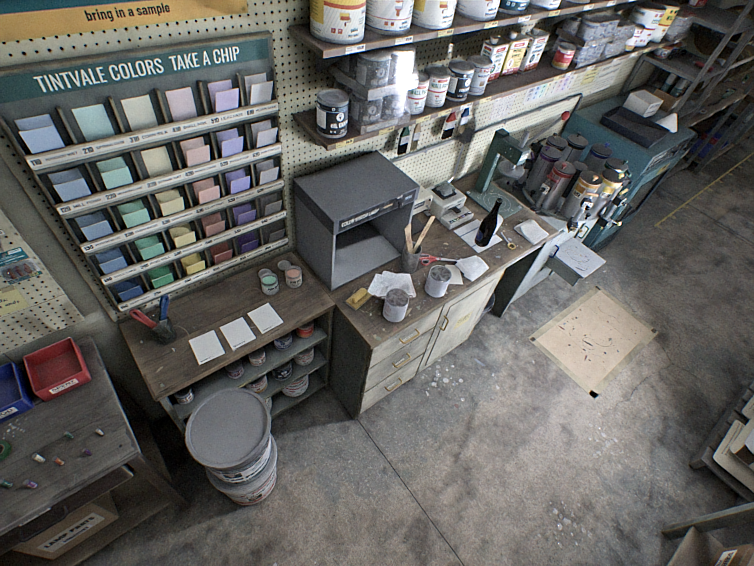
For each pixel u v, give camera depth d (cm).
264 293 182.8
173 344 161.9
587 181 233.4
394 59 135.9
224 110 128.1
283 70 136.4
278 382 214.2
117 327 167.0
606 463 245.0
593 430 257.5
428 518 214.6
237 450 154.1
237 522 203.1
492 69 182.2
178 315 170.5
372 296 189.4
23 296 132.1
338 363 220.5
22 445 132.9
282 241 184.8
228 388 168.5
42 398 140.0
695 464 247.4
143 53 106.5
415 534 209.2
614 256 366.4
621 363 292.7
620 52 233.5
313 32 124.3
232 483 175.4
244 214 157.8
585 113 288.9
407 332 191.6
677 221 412.5
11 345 141.1
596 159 259.4
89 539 177.2
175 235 149.9
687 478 245.2
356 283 193.2
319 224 166.8
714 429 265.3
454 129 218.6
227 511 205.6
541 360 286.2
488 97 178.4
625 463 246.4
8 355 144.7
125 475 143.5
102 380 149.4
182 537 196.5
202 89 119.8
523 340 295.2
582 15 205.2
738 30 262.1
